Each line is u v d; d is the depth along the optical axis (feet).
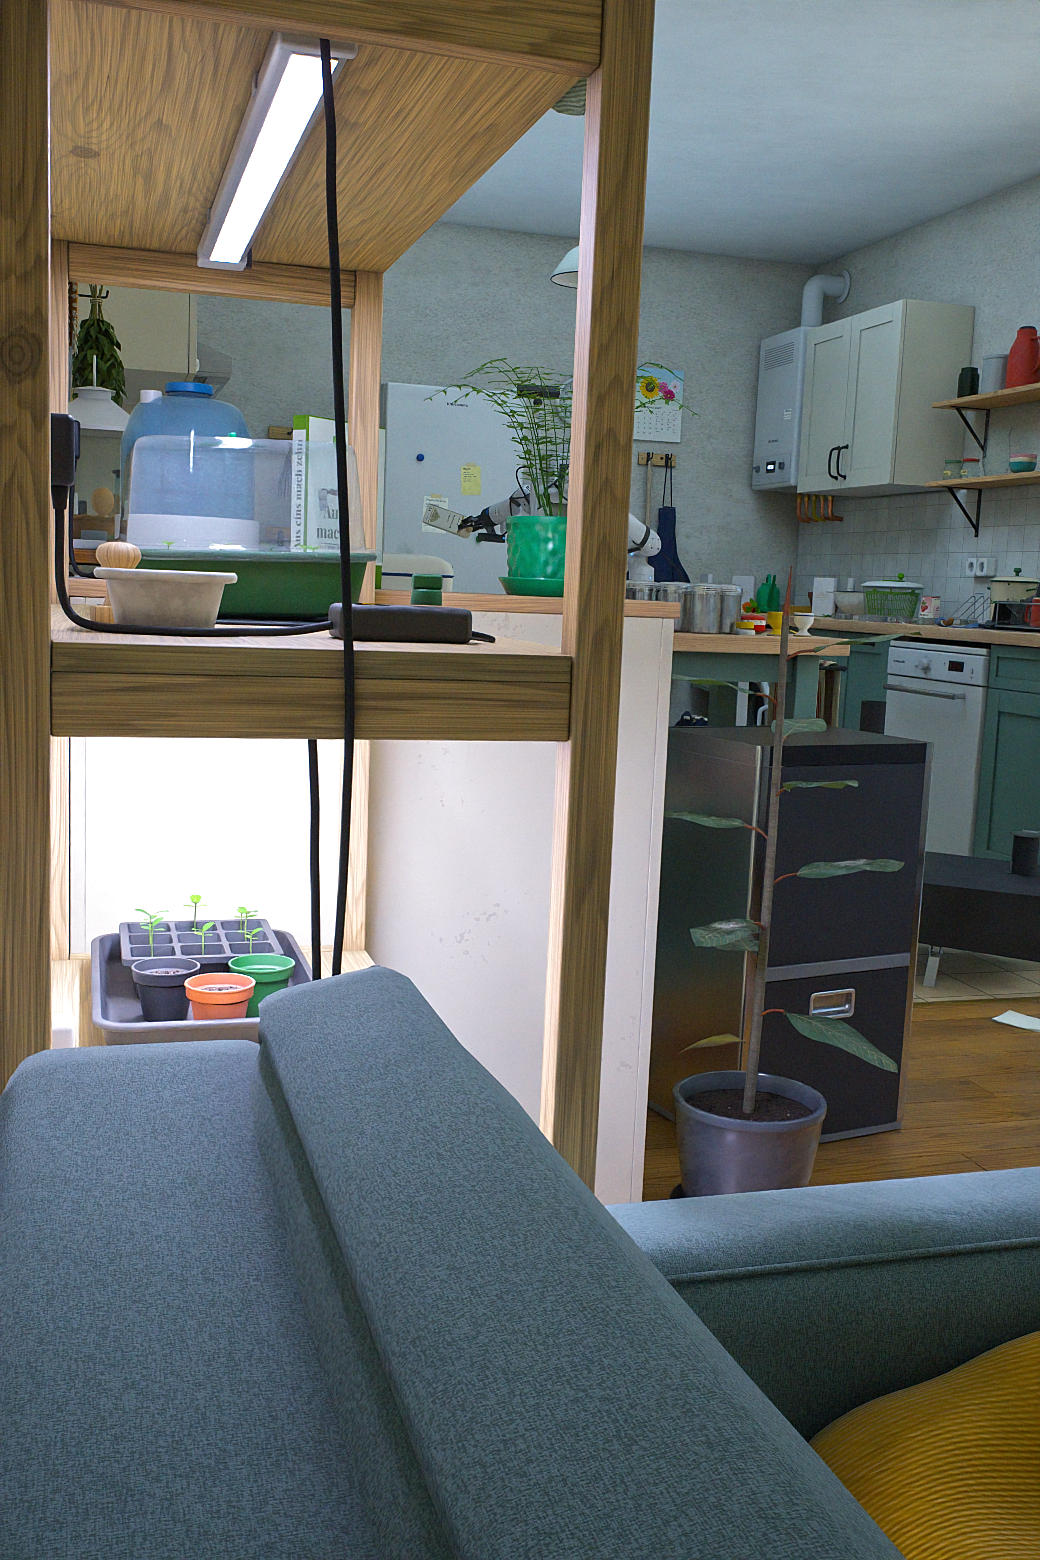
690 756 8.676
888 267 21.174
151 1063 2.282
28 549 2.802
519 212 20.660
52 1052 2.355
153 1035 4.669
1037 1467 2.743
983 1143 8.846
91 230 5.225
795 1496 1.008
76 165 4.385
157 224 5.092
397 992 2.199
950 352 19.082
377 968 2.380
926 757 8.669
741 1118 7.421
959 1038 10.957
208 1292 1.565
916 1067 10.234
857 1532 1.090
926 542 20.162
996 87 14.863
